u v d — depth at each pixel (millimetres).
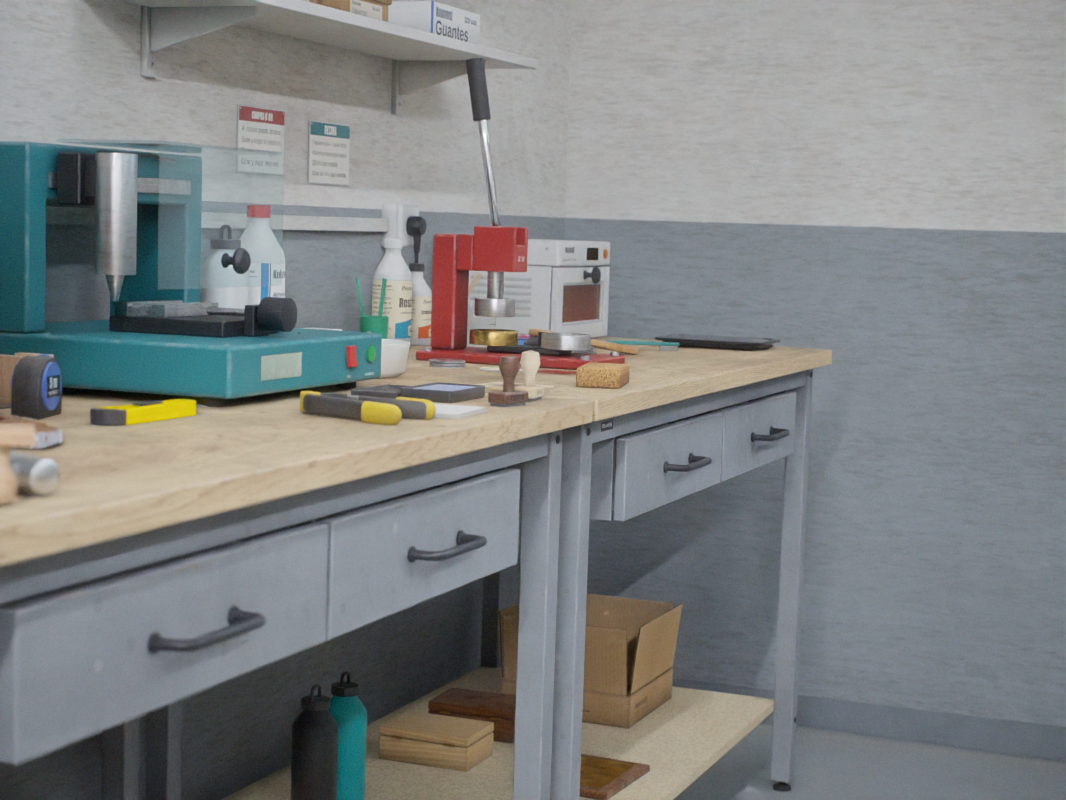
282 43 3175
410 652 3809
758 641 4353
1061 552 4078
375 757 3330
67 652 1470
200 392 2221
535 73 4225
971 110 4080
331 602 1878
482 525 2223
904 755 4110
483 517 2224
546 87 4292
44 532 1396
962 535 4156
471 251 3116
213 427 2020
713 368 3138
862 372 4214
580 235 4444
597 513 2717
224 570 1682
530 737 2482
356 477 1862
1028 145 4040
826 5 4182
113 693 1532
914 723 4222
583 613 2594
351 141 3428
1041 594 4101
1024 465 4094
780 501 4308
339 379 2459
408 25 3305
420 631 3847
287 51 3192
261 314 2386
